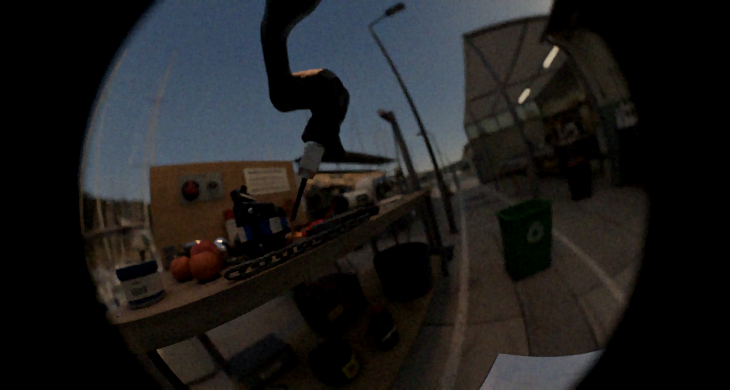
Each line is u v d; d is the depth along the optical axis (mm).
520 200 2287
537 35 1003
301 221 1084
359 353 527
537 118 4440
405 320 686
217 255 260
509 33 1231
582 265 401
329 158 4765
